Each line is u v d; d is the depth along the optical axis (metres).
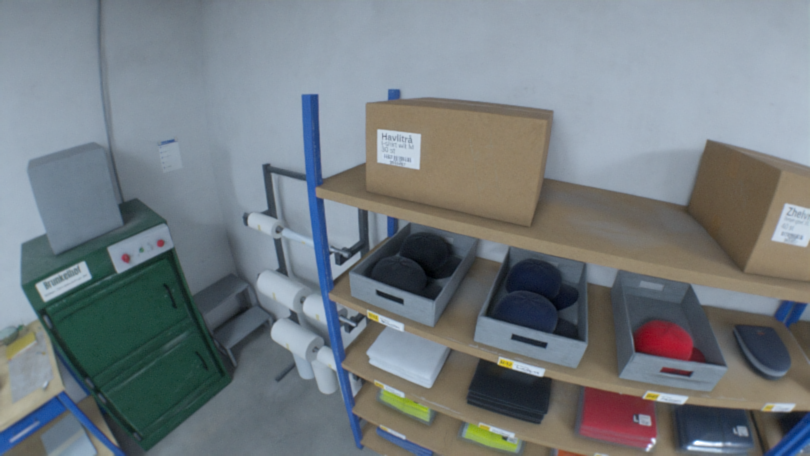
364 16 1.142
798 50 0.533
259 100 1.544
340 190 0.825
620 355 0.708
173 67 1.524
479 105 0.811
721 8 0.630
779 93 0.613
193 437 1.220
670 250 0.574
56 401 0.567
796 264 0.406
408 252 1.111
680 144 0.825
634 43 0.797
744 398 0.494
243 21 1.433
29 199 0.809
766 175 0.436
